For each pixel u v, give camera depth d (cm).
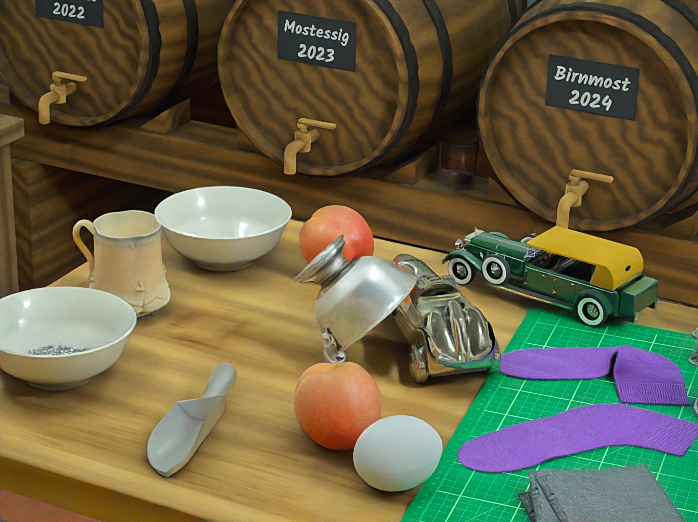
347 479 141.2
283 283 177.3
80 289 161.5
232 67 318.7
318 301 158.9
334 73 309.0
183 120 342.4
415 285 163.4
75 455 143.7
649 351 163.7
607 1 282.5
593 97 287.2
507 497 138.7
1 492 285.8
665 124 283.2
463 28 314.6
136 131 338.7
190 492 138.7
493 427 149.5
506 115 296.2
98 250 165.6
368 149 311.6
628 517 131.8
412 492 139.6
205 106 375.0
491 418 151.0
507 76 293.3
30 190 352.7
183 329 166.6
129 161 342.1
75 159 348.3
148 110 342.0
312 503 137.6
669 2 284.8
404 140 311.1
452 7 312.5
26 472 143.1
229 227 186.4
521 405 153.4
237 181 331.6
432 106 310.8
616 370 158.4
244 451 145.1
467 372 156.9
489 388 156.3
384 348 163.9
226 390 151.5
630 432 148.9
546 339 166.1
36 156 352.8
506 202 307.1
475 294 176.1
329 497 138.6
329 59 308.2
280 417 150.7
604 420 150.7
